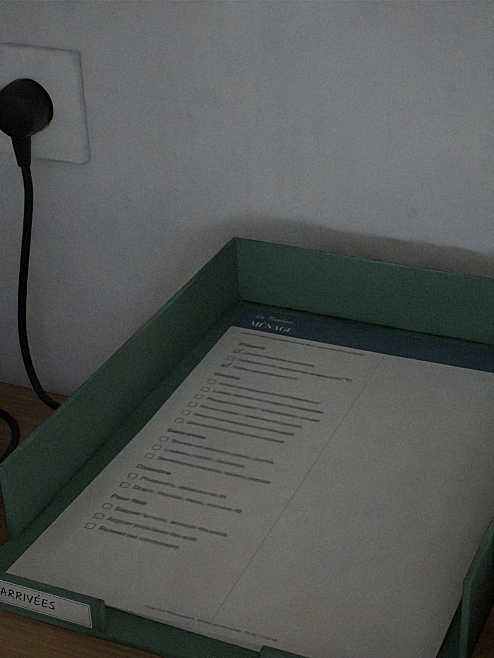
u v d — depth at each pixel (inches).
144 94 36.83
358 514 27.79
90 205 39.34
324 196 36.01
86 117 37.96
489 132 33.27
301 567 26.37
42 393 41.55
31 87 37.34
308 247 36.95
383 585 25.82
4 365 43.77
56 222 40.15
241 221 37.45
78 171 38.95
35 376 41.52
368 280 34.42
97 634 25.14
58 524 27.78
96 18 36.34
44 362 42.98
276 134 35.73
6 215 40.81
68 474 29.21
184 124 36.75
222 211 37.56
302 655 24.22
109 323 41.12
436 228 35.09
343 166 35.36
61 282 41.15
